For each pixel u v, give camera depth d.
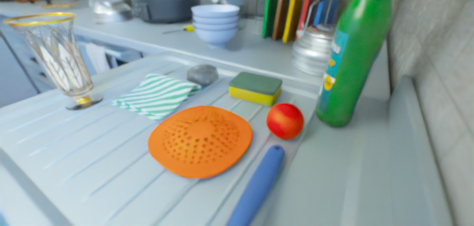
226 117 0.333
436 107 0.227
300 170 0.257
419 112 0.251
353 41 0.250
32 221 0.196
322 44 0.453
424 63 0.311
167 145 0.277
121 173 0.251
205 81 0.424
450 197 0.157
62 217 0.204
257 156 0.276
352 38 0.249
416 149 0.200
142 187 0.232
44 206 0.211
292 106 0.289
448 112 0.200
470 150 0.153
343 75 0.276
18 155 0.275
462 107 0.180
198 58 0.571
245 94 0.384
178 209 0.214
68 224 0.199
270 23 0.712
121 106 0.369
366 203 0.214
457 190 0.152
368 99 0.390
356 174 0.247
